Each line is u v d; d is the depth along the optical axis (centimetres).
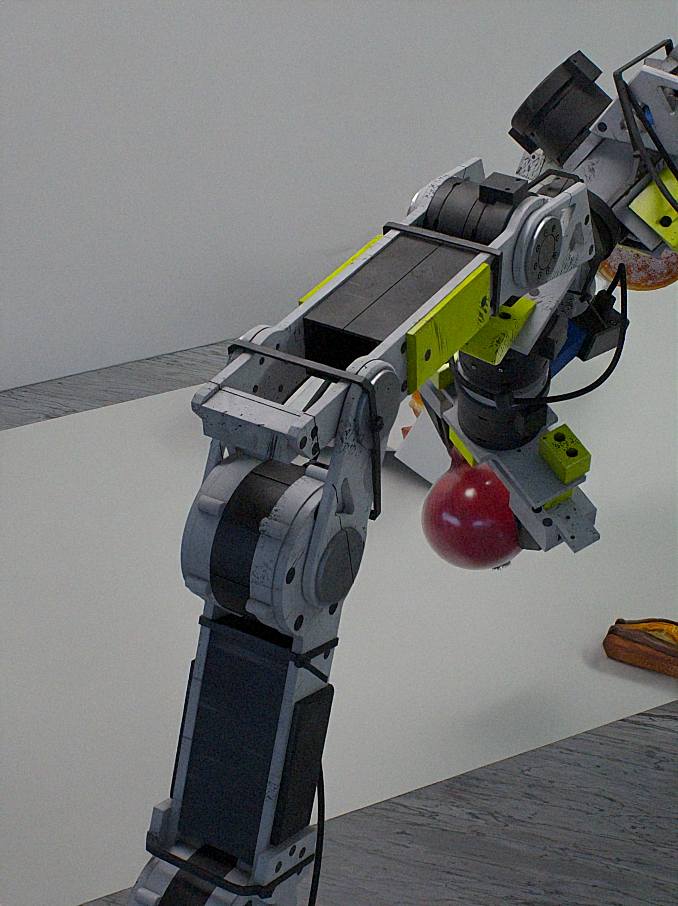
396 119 188.1
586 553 159.3
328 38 179.9
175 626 149.9
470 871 126.7
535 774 135.2
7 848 128.1
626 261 141.7
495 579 155.9
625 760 136.6
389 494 167.0
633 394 182.8
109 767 135.4
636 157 119.9
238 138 180.7
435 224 105.9
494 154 195.9
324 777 134.6
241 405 90.9
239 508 93.1
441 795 133.2
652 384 184.6
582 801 132.8
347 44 181.2
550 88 123.0
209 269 186.5
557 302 111.5
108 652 146.9
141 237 181.1
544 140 124.7
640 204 121.8
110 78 171.4
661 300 200.3
